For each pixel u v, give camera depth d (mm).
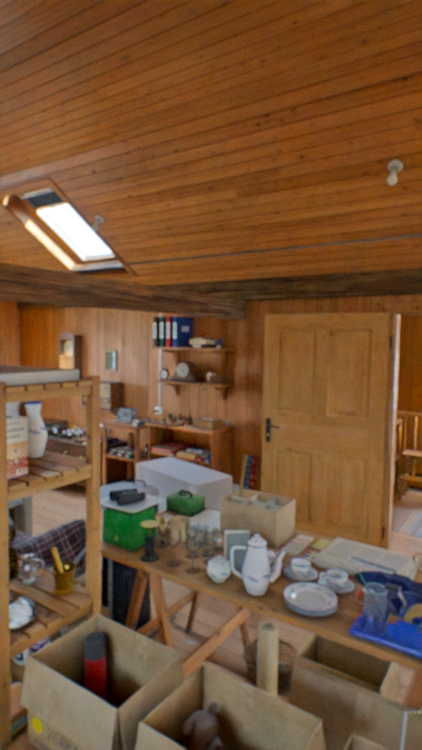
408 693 2091
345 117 2777
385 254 3642
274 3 2030
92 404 1833
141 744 1298
